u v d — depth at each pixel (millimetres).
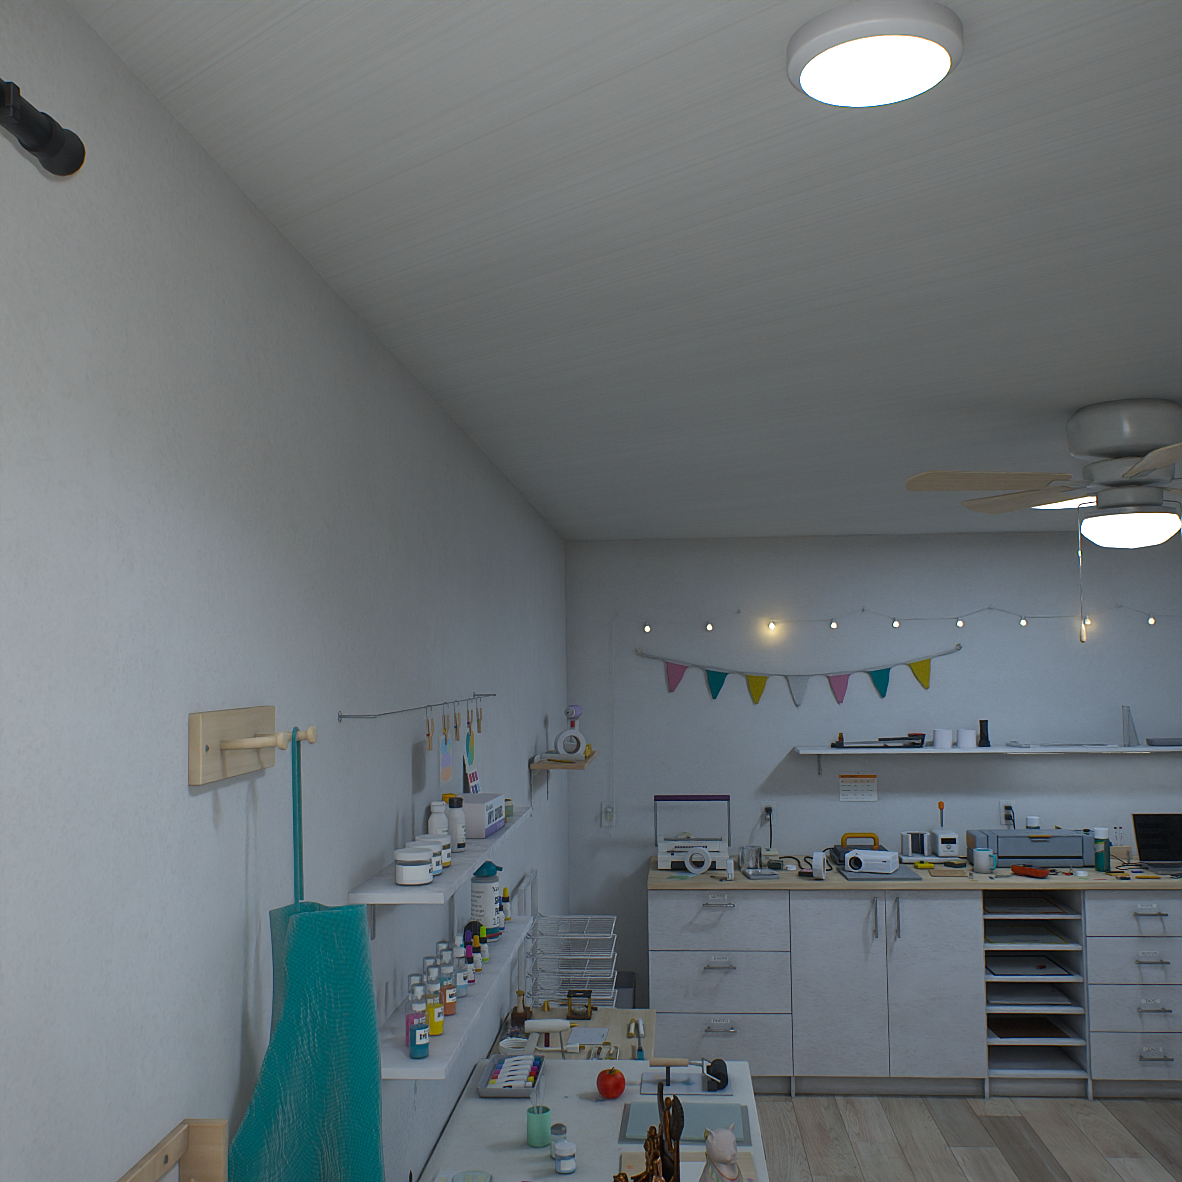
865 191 1590
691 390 2738
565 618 5971
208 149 1436
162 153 1317
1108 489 2942
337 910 1492
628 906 5912
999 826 5811
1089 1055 5061
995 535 5893
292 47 1202
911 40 1142
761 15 1154
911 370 2575
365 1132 1460
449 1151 2591
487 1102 2879
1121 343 2375
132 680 1223
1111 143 1451
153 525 1278
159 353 1300
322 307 1910
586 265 1871
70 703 1098
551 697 5251
